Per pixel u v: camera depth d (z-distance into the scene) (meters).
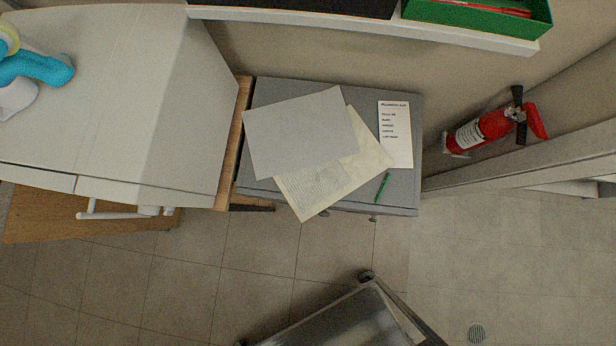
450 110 0.727
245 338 1.236
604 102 0.369
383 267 1.298
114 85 0.341
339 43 0.507
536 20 0.257
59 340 1.231
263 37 0.518
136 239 1.348
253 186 0.597
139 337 1.239
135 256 1.329
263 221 1.359
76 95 0.339
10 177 0.317
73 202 0.707
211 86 0.479
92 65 0.349
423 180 1.091
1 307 1.265
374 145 0.606
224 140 0.584
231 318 1.257
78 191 0.311
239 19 0.291
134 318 1.260
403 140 0.609
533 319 1.218
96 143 0.323
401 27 0.270
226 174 0.601
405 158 0.599
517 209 1.344
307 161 0.604
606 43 0.362
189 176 0.440
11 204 0.523
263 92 0.648
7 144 0.326
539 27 0.241
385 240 1.326
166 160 0.365
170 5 0.369
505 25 0.249
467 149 0.714
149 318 1.260
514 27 0.249
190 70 0.395
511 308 1.235
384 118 0.622
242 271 1.306
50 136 0.327
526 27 0.245
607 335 1.174
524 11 0.252
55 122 0.331
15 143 0.326
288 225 1.352
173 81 0.355
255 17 0.285
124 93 0.338
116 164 0.316
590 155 0.382
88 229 0.772
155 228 1.153
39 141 0.326
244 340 1.194
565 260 1.277
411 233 1.331
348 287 1.280
